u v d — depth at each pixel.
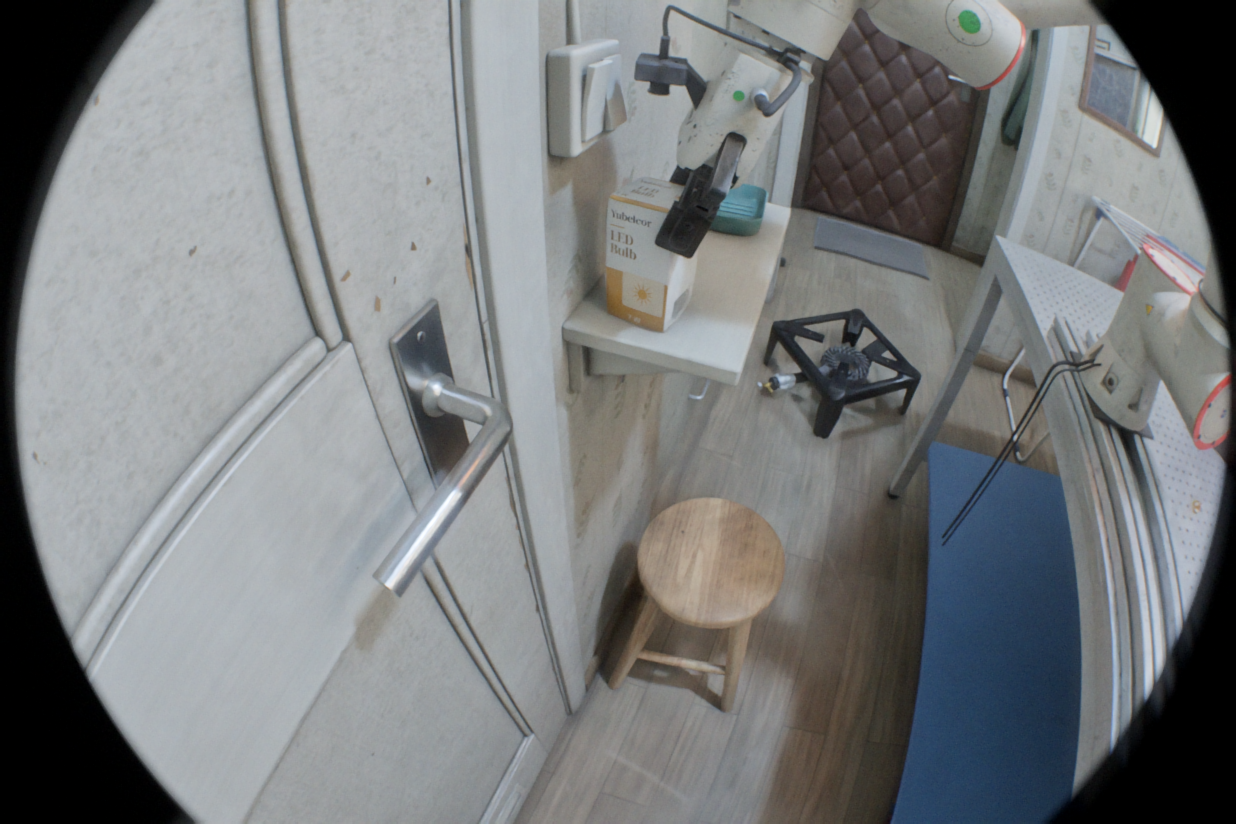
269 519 0.214
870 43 2.177
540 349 0.434
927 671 0.897
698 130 0.343
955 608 0.998
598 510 0.807
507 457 0.461
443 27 0.226
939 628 0.968
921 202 2.618
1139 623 0.302
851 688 1.095
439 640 0.439
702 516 0.957
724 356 0.467
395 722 0.382
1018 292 0.826
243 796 0.184
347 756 0.314
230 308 0.182
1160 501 0.405
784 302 2.233
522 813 0.882
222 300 0.176
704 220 0.399
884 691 1.079
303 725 0.263
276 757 0.219
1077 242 1.475
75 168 0.088
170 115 0.120
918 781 0.719
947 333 2.142
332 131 0.191
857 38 2.181
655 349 0.472
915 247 2.706
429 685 0.435
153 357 0.147
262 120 0.163
